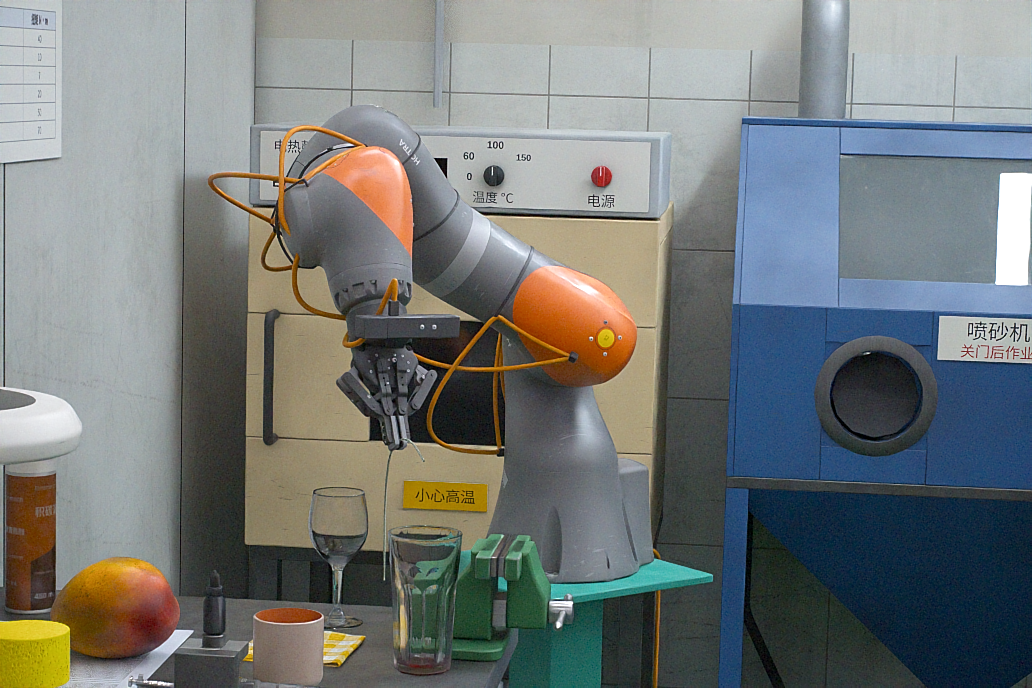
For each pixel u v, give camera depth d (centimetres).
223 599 222.7
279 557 412.4
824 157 415.3
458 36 459.1
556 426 337.0
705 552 465.7
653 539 419.5
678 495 465.0
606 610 469.3
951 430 390.7
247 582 476.6
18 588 291.1
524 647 343.7
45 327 334.9
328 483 405.2
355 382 273.7
